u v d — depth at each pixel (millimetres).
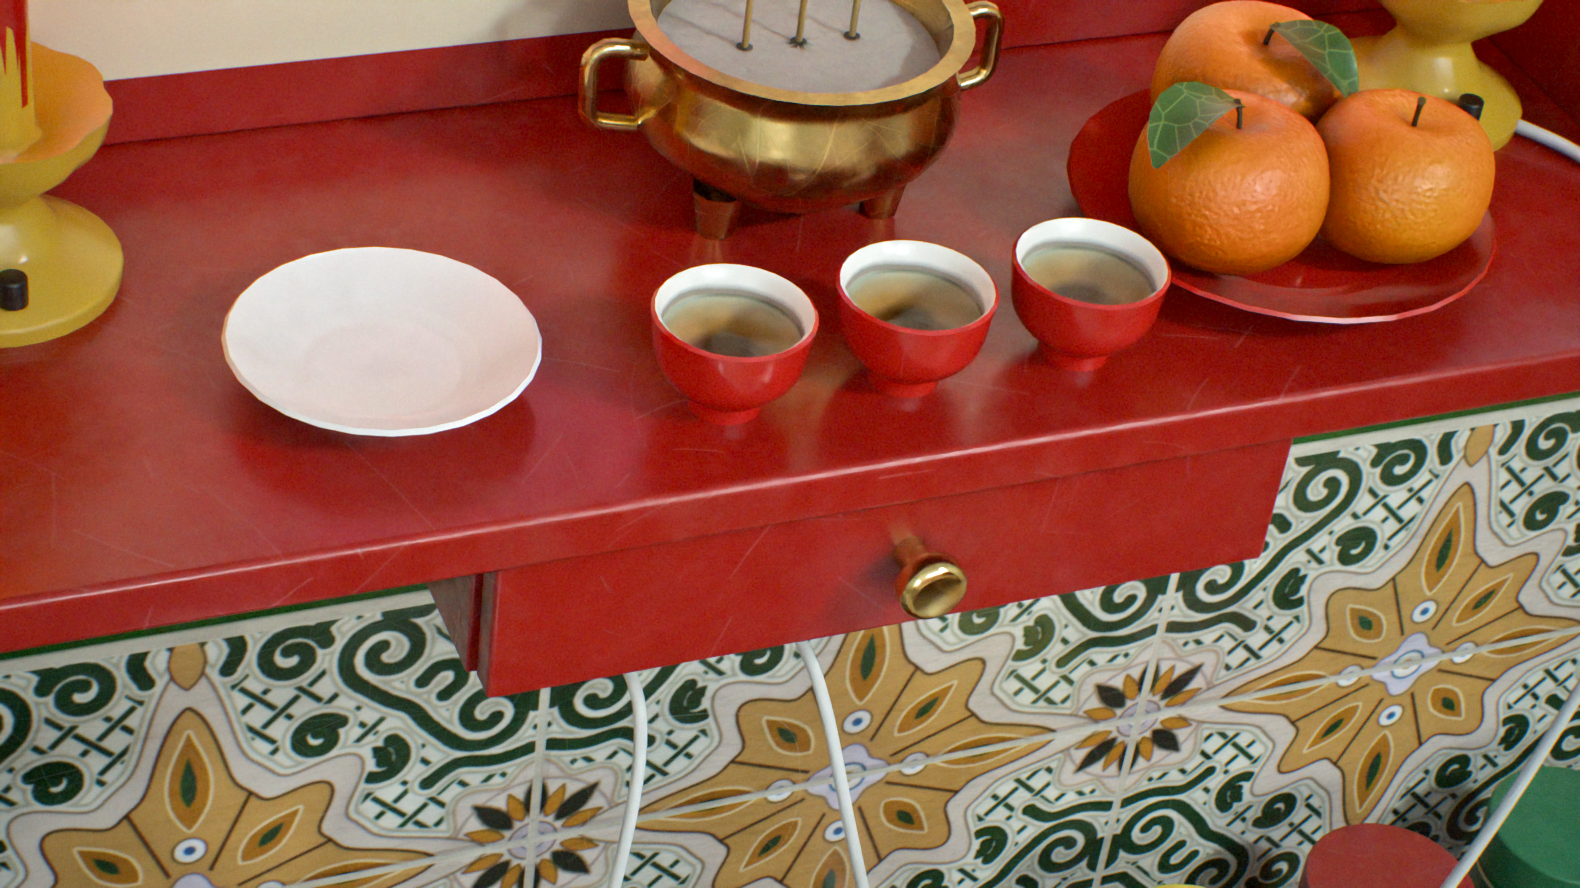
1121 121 990
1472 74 1032
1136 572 949
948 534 905
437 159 950
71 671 1080
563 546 826
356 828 1186
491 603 854
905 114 897
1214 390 900
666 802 1247
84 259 866
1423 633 1373
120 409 832
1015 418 877
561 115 980
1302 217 911
